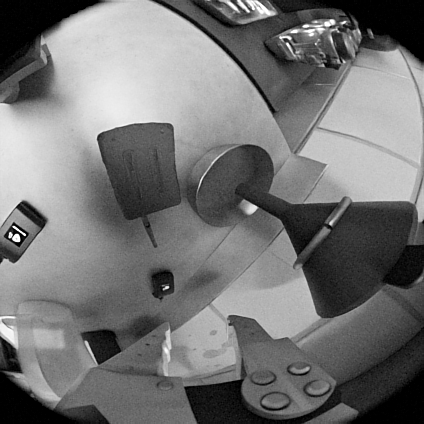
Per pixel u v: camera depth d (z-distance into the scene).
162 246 0.195
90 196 0.106
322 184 0.206
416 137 0.089
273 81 0.203
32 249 0.086
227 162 0.170
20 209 0.059
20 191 0.061
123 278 0.185
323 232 0.080
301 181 0.217
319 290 0.077
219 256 0.270
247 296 0.231
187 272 0.275
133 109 0.084
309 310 0.167
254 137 0.170
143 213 0.127
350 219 0.073
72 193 0.095
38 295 0.103
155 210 0.132
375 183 0.151
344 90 0.183
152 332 0.060
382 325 0.087
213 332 0.239
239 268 0.241
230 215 0.221
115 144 0.080
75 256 0.123
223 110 0.125
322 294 0.074
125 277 0.187
